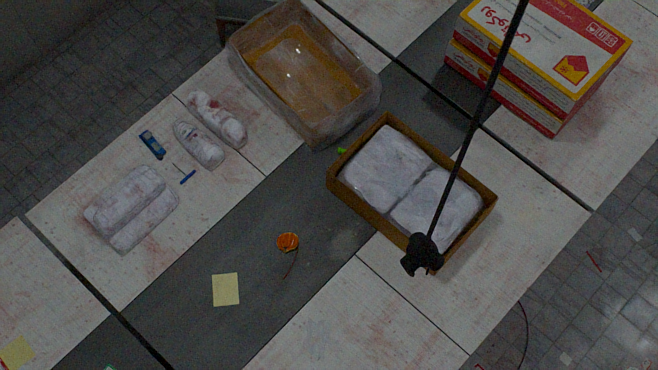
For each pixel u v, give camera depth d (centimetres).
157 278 291.5
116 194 290.7
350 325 284.8
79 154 407.5
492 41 299.1
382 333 283.7
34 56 425.7
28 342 280.6
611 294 379.1
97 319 284.5
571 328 371.7
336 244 298.0
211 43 438.1
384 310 287.3
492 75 124.3
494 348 367.2
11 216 392.2
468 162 313.7
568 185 309.9
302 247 297.3
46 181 400.7
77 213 302.0
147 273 292.1
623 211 397.9
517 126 321.0
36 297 287.6
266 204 304.7
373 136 305.3
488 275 293.6
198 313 285.9
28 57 422.5
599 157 315.4
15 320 283.9
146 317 285.0
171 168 310.8
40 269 292.2
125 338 281.6
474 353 366.0
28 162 405.1
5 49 404.8
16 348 279.5
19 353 278.8
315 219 302.3
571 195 310.4
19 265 292.8
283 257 295.5
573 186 309.8
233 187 307.6
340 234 299.8
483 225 302.2
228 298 288.4
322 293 289.8
